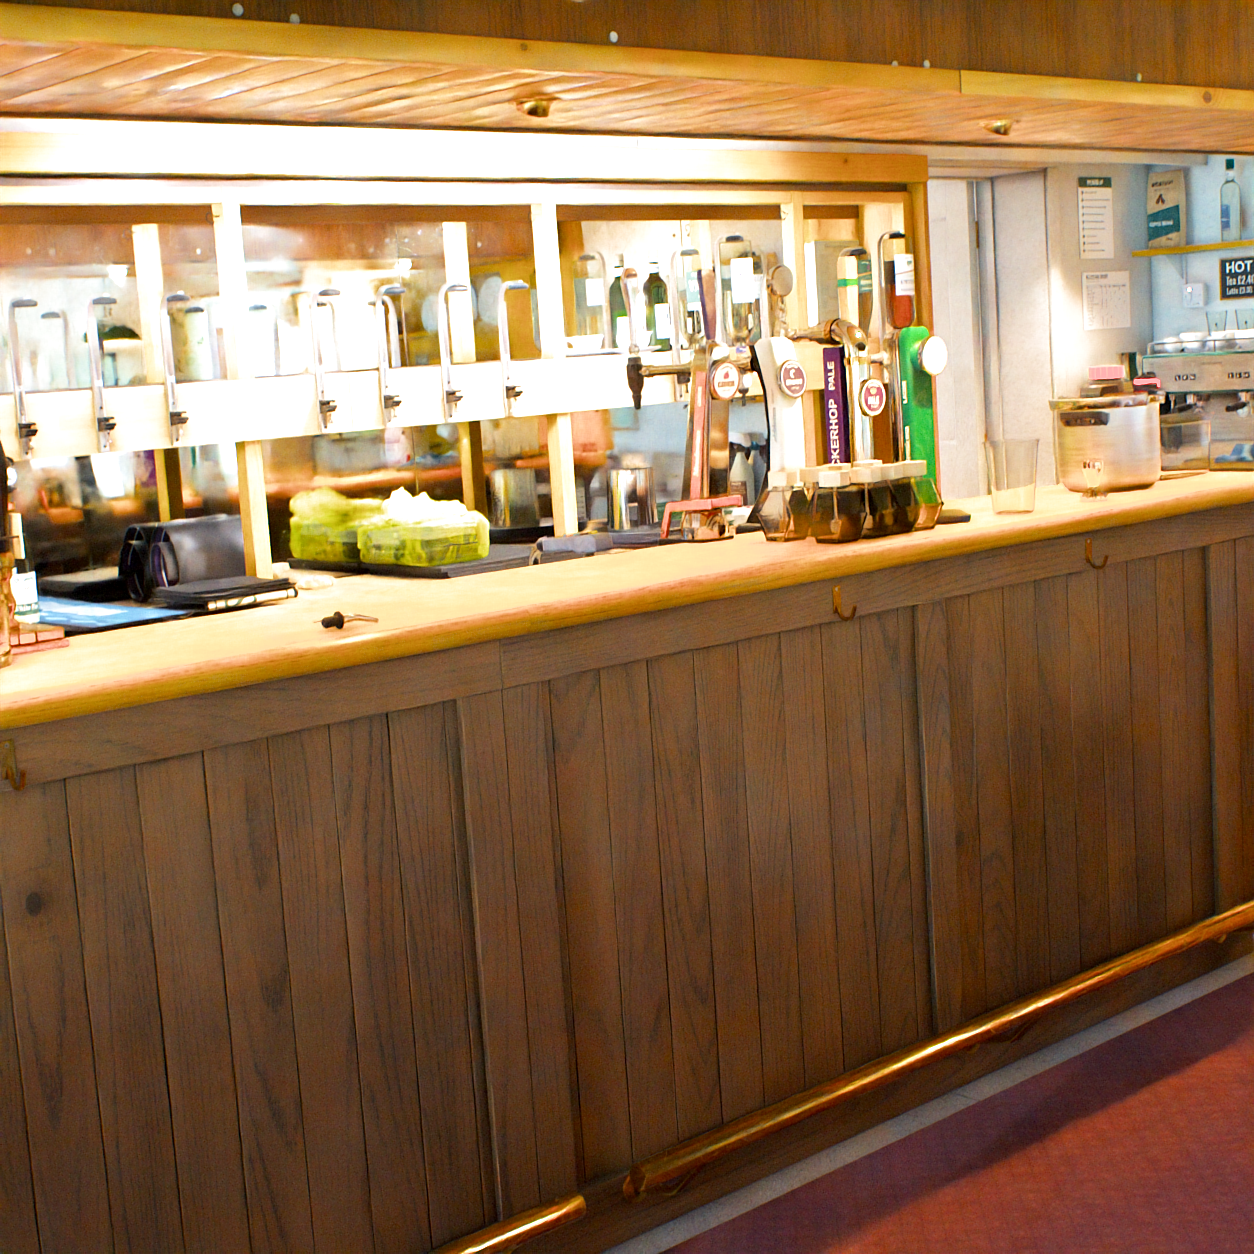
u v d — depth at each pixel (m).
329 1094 2.909
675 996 3.370
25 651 2.832
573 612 3.040
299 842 2.850
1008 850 3.966
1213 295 7.335
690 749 3.361
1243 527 4.447
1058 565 3.994
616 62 2.784
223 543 4.728
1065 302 7.170
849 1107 3.659
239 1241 2.820
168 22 2.322
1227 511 4.400
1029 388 7.212
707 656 3.375
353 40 2.493
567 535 3.792
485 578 3.421
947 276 7.400
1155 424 4.310
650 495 5.374
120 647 2.831
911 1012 3.792
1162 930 4.353
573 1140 3.215
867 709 3.658
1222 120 4.137
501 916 3.088
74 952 2.625
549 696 3.149
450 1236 3.074
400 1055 2.991
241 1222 2.821
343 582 4.995
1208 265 7.336
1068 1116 3.704
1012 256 7.188
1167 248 7.223
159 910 2.706
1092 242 7.252
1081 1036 4.116
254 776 2.794
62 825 2.603
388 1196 2.991
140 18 2.298
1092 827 4.155
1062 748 4.068
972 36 3.311
